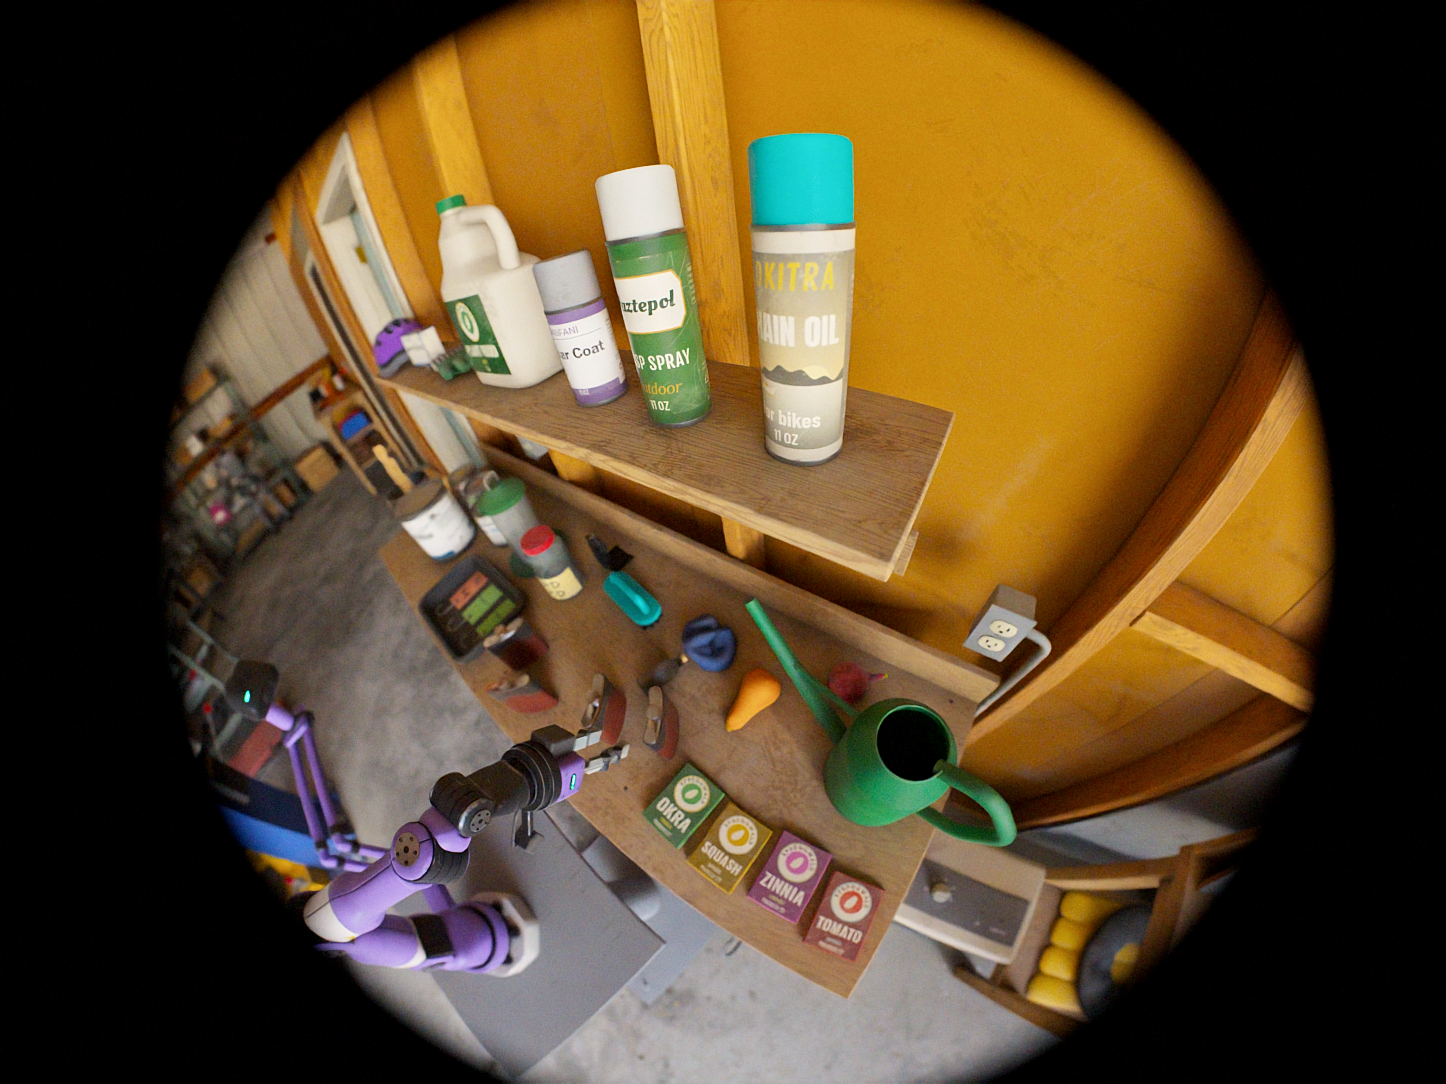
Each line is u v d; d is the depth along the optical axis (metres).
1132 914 0.540
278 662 1.701
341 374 3.341
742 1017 0.751
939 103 0.215
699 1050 0.670
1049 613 0.534
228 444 2.233
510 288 0.395
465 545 1.000
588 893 0.501
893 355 0.430
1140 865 0.437
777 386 0.263
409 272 0.834
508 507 0.787
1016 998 0.470
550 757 0.319
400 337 0.720
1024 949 0.610
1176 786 0.452
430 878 0.187
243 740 1.275
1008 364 0.357
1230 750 0.345
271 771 1.188
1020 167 0.221
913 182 0.284
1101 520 0.394
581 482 1.077
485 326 0.420
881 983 0.786
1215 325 0.193
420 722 1.479
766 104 0.284
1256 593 0.281
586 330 0.354
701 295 0.418
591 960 0.423
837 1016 0.728
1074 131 0.170
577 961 0.420
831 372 0.249
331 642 1.813
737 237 0.418
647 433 0.362
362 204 0.614
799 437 0.286
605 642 0.775
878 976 0.804
